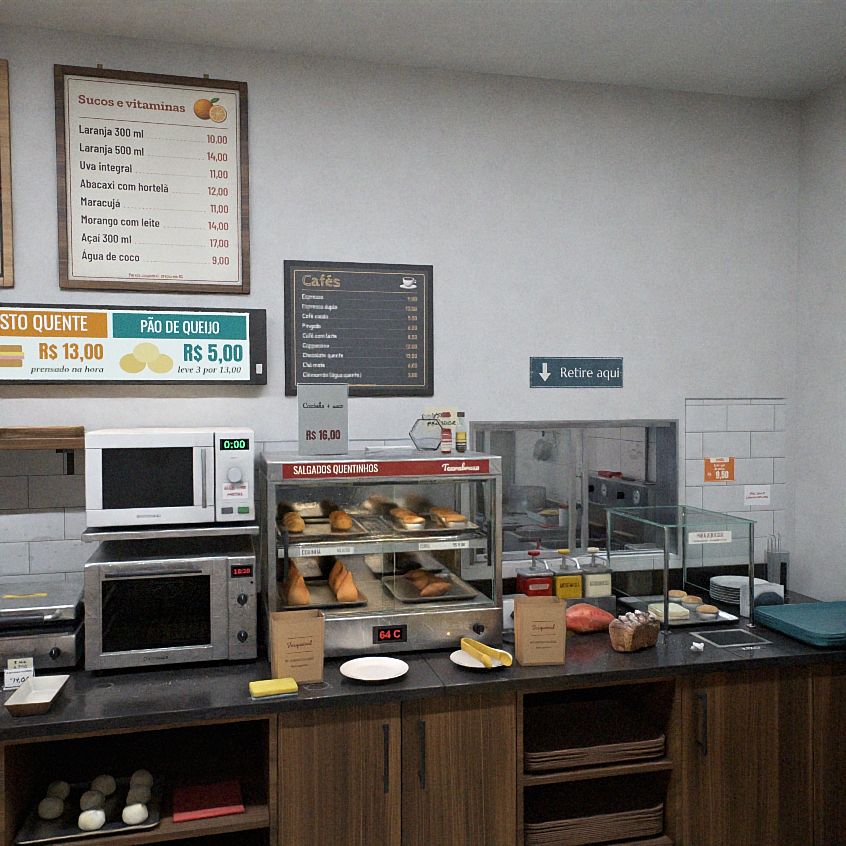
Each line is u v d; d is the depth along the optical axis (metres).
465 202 2.813
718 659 2.292
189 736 2.520
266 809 2.071
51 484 2.514
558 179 2.892
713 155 3.034
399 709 2.081
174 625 2.505
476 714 2.130
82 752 2.416
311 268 2.680
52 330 2.455
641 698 2.450
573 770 2.234
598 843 2.281
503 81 2.834
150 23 2.450
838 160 2.926
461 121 2.802
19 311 2.432
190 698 2.009
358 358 2.725
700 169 3.023
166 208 2.572
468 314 2.826
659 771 2.357
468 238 2.819
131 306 2.507
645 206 2.975
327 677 2.152
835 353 2.945
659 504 3.135
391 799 2.082
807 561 3.096
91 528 2.266
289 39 2.555
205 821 2.016
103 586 2.341
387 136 2.742
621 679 2.205
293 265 2.667
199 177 2.594
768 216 3.096
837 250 2.932
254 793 2.155
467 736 2.126
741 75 2.863
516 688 2.134
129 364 2.509
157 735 2.530
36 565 2.510
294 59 2.663
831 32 2.539
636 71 2.817
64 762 2.351
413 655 2.332
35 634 2.212
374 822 2.073
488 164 2.829
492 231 2.839
